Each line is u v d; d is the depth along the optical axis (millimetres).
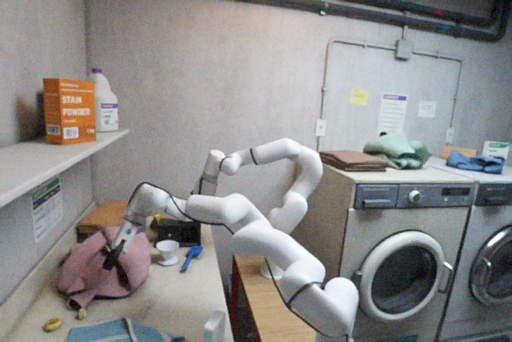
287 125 1962
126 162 1797
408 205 1394
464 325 1705
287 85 1901
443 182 1414
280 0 1716
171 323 988
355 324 1504
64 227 1363
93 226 1441
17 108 954
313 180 1262
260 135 1938
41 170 633
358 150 2117
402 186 1361
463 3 2034
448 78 2144
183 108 1798
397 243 1383
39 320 944
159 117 1780
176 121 1806
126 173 1812
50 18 1164
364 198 1331
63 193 1351
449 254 1536
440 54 2065
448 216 1474
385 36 1966
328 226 1532
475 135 2317
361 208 1349
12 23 903
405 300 1537
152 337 901
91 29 1594
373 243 1407
